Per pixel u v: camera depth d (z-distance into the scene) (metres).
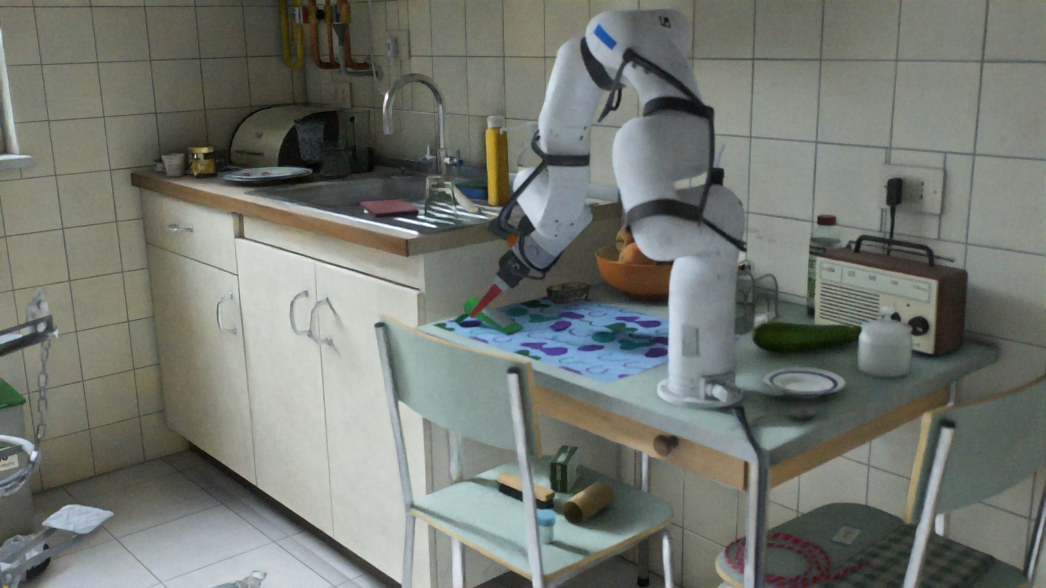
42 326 1.906
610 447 2.488
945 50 1.733
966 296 1.698
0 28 2.751
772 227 2.063
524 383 1.527
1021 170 1.672
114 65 2.955
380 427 2.230
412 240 1.999
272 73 3.275
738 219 1.461
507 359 1.534
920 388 1.588
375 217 2.249
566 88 1.627
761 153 2.052
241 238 2.619
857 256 1.801
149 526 2.803
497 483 1.966
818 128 1.943
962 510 1.857
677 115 1.454
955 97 1.734
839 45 1.880
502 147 2.304
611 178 2.380
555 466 1.909
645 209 1.403
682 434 1.455
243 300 2.645
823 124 1.934
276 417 2.619
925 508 1.318
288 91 3.322
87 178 2.961
